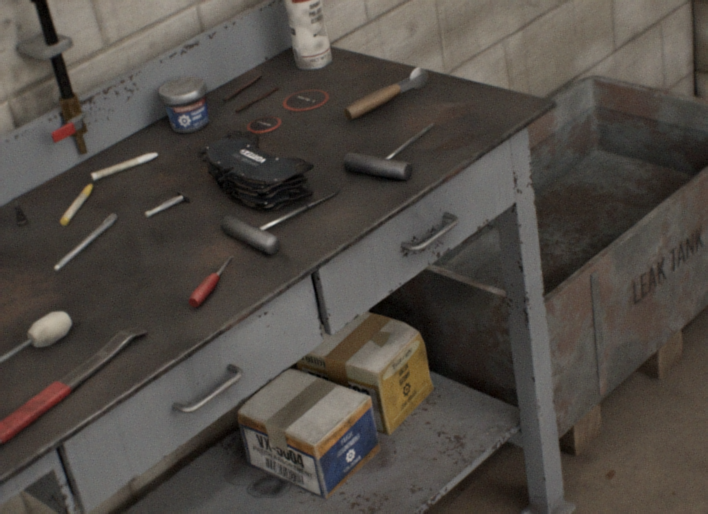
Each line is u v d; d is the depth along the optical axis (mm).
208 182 2246
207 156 2216
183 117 2386
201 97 2387
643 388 3053
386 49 2918
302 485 2601
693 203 2948
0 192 2274
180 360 1851
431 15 2990
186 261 2050
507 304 2513
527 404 2615
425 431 2696
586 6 3384
